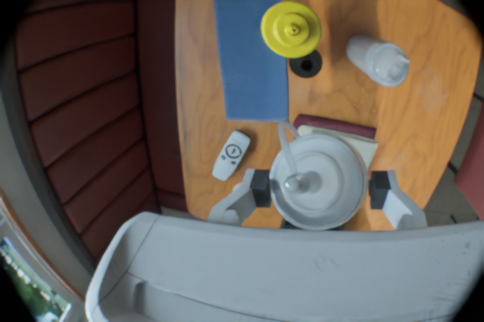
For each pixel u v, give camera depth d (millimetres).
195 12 436
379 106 465
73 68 546
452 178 1253
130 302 78
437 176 513
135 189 1019
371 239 81
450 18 299
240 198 127
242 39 452
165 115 935
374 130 484
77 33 510
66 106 566
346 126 494
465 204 1329
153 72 842
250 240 95
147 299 81
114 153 839
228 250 93
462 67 348
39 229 556
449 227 71
